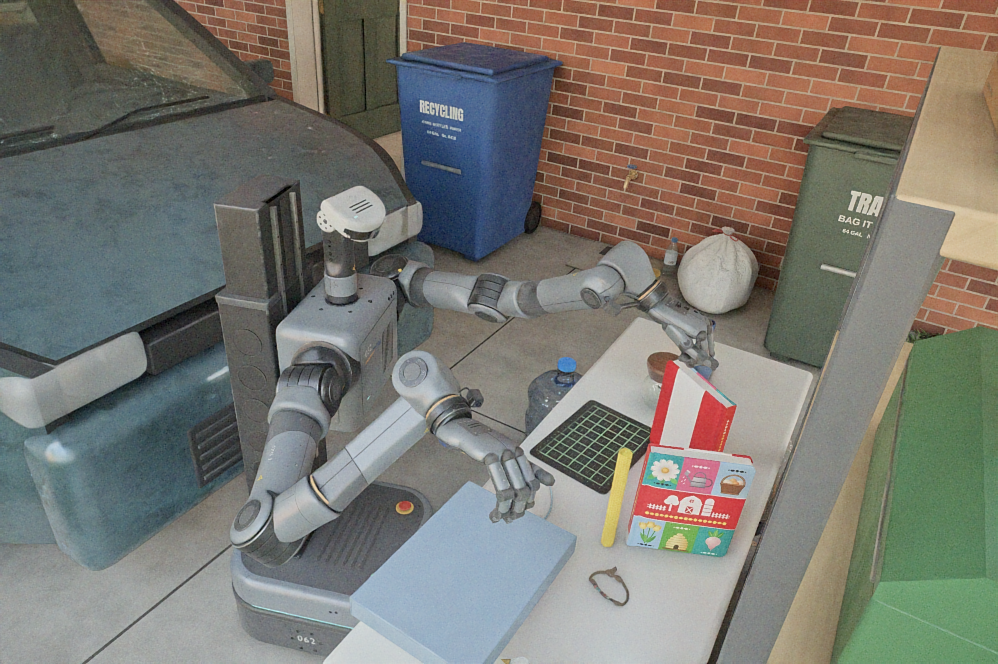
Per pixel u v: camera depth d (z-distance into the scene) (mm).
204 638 1788
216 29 5063
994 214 379
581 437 1414
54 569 1938
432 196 3736
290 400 1207
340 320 1367
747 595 573
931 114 593
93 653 1735
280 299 1408
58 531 1603
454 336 3136
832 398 466
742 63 3357
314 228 2073
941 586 538
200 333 1766
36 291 1548
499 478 864
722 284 3361
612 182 3960
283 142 2383
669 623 1053
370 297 1456
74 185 1887
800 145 3375
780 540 534
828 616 707
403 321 2427
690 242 3869
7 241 1639
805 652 669
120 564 1967
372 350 1438
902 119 2889
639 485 1125
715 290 3374
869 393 451
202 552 2021
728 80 3421
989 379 757
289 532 1030
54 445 1475
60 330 1504
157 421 1635
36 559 1963
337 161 2379
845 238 2738
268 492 1076
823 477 493
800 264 2877
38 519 1639
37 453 1481
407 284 1570
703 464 1071
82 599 1863
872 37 3046
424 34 4192
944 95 673
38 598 1857
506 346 3092
